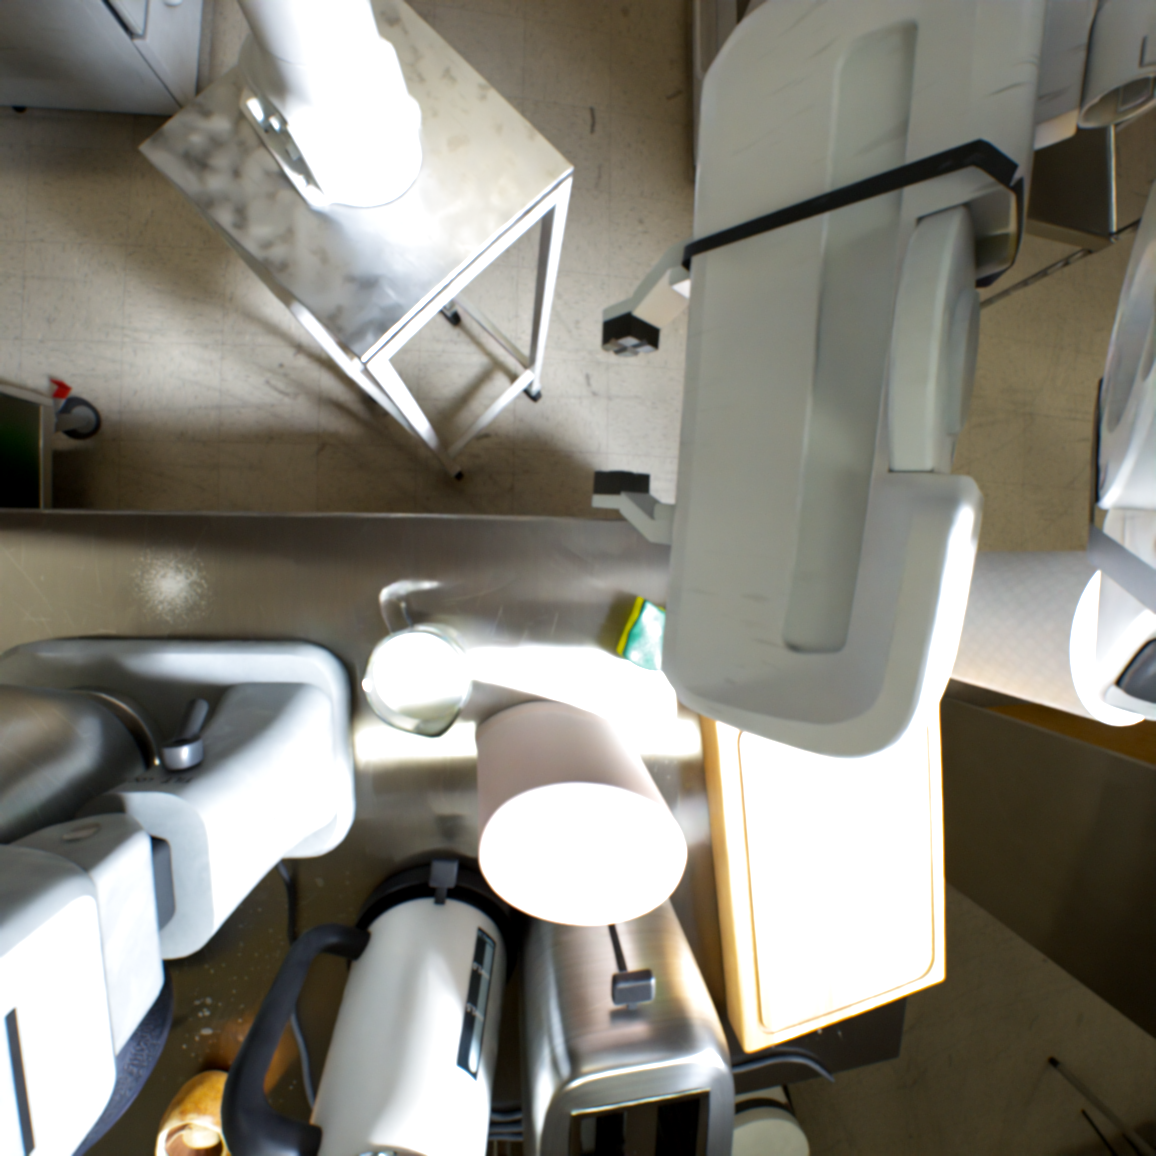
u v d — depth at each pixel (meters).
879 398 0.088
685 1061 0.268
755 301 0.105
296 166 0.449
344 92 0.358
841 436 0.095
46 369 1.123
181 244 1.162
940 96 0.073
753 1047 0.441
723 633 0.119
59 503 1.143
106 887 0.171
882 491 0.087
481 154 0.486
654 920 0.371
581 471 1.354
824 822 0.441
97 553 0.373
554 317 1.324
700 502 0.122
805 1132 1.587
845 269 0.091
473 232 0.489
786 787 0.432
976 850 1.395
